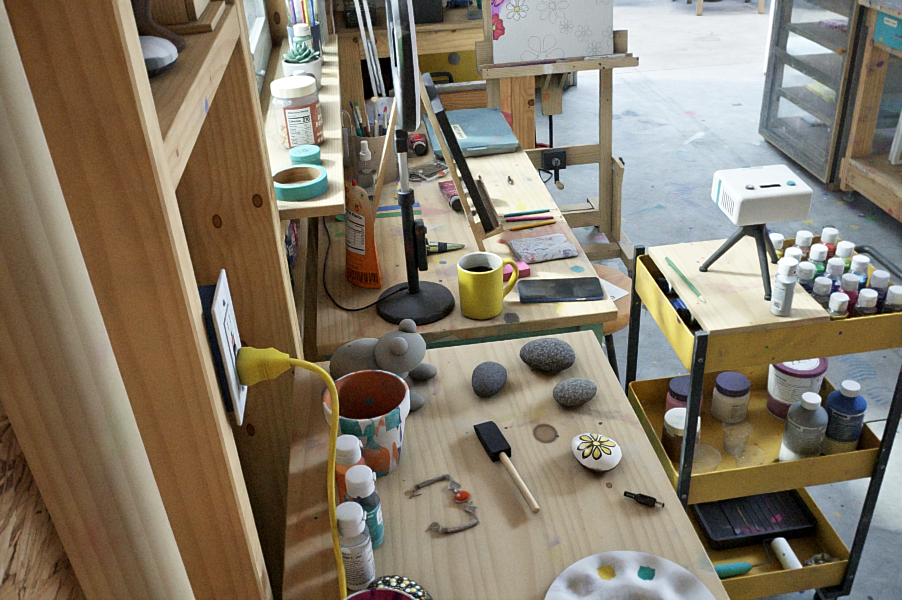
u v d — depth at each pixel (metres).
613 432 1.033
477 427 1.034
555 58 2.785
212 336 0.671
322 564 0.874
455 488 0.958
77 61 0.517
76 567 0.218
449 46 3.145
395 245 1.733
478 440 1.034
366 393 1.008
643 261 1.616
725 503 1.941
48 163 0.173
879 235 3.297
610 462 0.959
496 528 0.906
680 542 0.874
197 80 0.742
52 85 0.522
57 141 0.540
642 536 0.885
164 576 0.226
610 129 2.976
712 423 1.741
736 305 1.408
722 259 1.549
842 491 2.105
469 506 0.933
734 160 4.045
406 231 1.433
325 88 1.832
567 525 0.904
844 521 2.017
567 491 0.949
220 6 0.984
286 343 1.304
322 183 1.314
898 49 3.057
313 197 1.308
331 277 1.628
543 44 2.763
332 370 1.105
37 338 0.179
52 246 0.175
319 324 1.480
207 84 0.790
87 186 0.558
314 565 0.873
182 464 0.685
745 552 1.821
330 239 1.768
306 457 1.022
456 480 0.974
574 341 1.212
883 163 3.415
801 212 1.371
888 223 3.384
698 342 1.343
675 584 0.821
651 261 1.619
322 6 2.156
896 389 1.463
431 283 1.555
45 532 0.644
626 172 3.980
